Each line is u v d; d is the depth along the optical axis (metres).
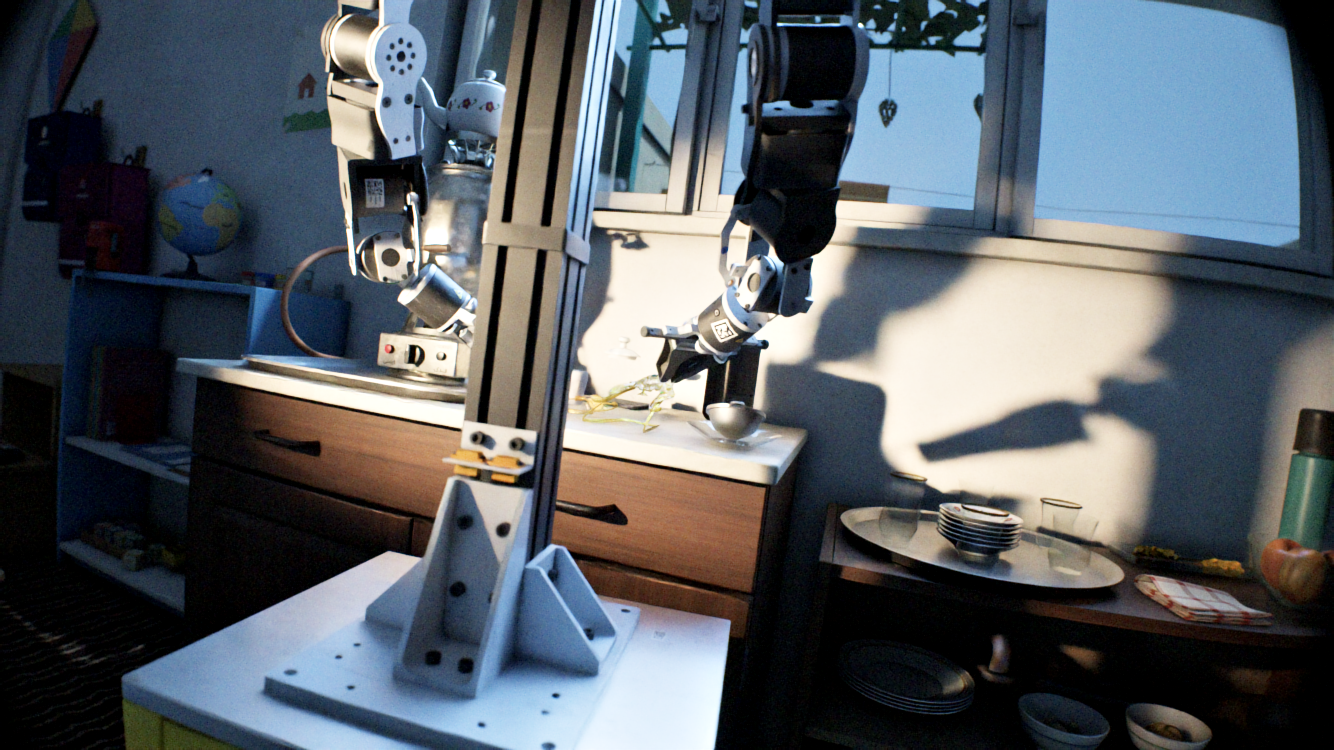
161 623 1.264
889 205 1.167
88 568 1.421
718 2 1.263
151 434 1.572
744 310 0.659
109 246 1.380
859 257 1.110
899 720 0.779
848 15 0.466
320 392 0.815
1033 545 0.917
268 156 1.540
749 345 0.745
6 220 1.981
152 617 1.280
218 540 0.916
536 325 0.461
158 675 0.362
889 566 0.746
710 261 1.191
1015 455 1.028
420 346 1.020
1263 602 0.701
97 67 1.815
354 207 0.608
